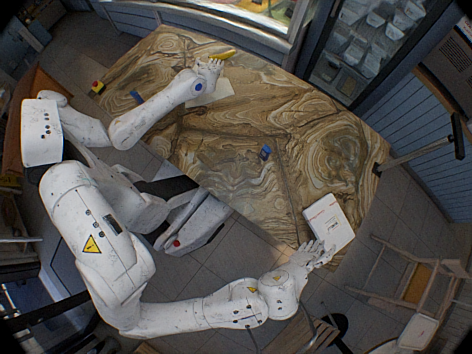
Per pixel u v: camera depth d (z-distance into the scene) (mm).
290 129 806
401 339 490
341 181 754
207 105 833
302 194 743
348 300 1237
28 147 135
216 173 763
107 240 190
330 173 762
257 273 1316
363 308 1207
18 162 834
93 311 977
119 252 197
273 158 776
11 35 1448
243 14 918
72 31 2194
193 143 792
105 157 1523
